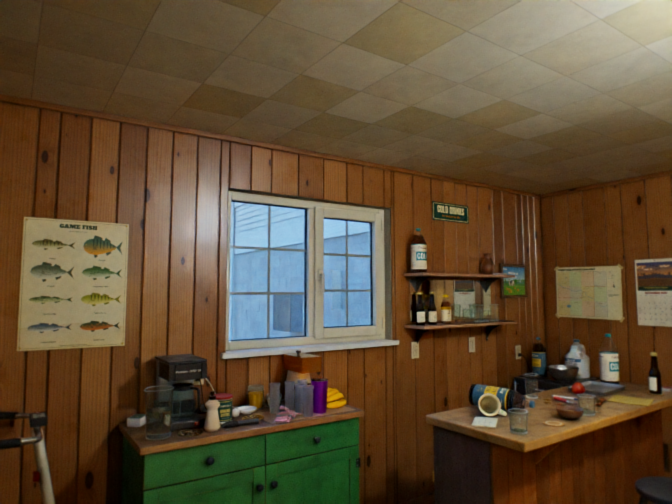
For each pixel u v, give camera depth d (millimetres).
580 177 3782
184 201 2598
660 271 3578
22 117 2203
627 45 1745
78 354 2258
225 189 2735
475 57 1844
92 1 1473
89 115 2350
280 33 1671
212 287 2649
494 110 2386
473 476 2100
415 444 3377
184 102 2275
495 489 2017
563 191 4242
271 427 2282
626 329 3762
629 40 1709
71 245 2274
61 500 2170
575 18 1574
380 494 3176
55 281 2225
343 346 3062
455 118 2500
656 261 3604
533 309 4265
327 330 3114
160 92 2158
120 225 2404
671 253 3526
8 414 2013
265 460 2279
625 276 3795
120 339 2363
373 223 3422
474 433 2083
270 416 2452
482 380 3826
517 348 4080
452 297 3690
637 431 2730
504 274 3833
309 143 2914
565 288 4195
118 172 2427
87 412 2259
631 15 1552
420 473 3384
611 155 3168
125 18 1569
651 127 2622
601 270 3944
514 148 3018
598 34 1671
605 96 2207
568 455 2330
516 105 2320
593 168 3504
